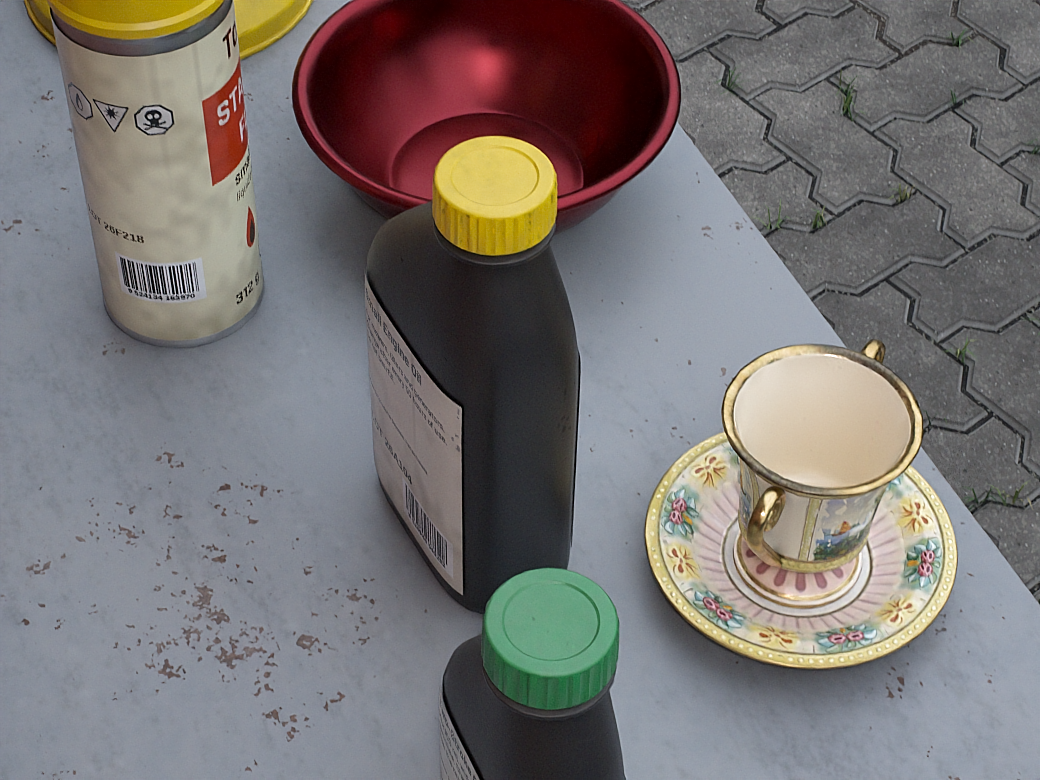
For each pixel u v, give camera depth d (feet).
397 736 2.435
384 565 2.598
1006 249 8.155
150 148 2.572
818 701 2.475
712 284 2.926
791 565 2.480
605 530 2.638
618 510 2.659
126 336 2.846
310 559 2.602
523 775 2.009
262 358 2.823
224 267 2.761
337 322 2.868
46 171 3.060
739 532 2.600
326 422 2.750
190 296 2.766
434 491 2.434
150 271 2.729
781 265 2.952
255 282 2.849
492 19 3.130
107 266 2.771
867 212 8.283
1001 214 8.285
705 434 2.745
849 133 8.589
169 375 2.801
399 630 2.534
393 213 2.855
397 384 2.412
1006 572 2.603
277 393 2.782
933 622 2.552
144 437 2.729
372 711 2.457
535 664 1.910
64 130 3.119
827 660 2.443
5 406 2.761
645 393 2.790
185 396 2.776
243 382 2.794
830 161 8.476
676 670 2.501
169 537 2.622
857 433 2.496
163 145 2.571
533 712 1.951
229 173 2.667
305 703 2.464
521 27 3.131
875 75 8.832
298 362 2.819
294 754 2.418
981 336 7.850
